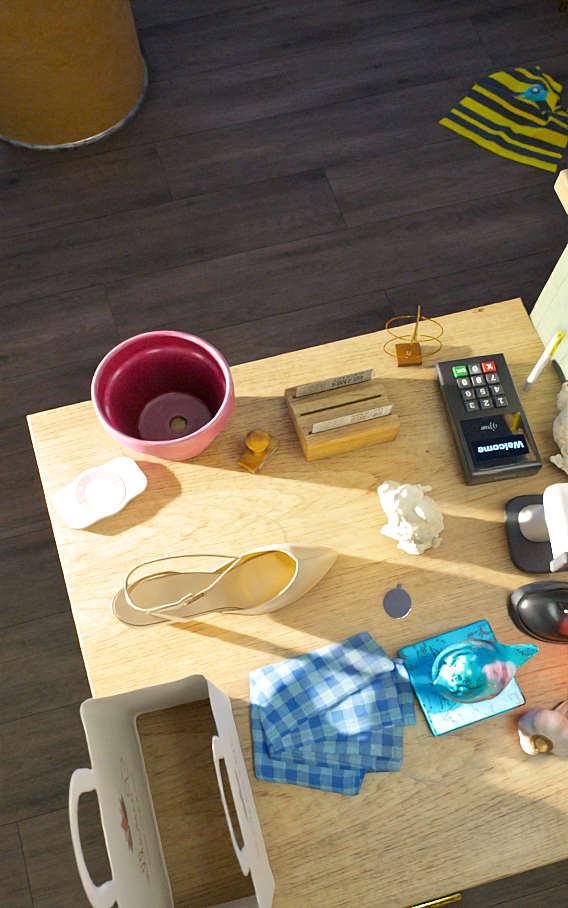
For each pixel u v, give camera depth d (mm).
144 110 2163
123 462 1039
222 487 1037
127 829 764
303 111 2164
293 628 981
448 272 2010
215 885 892
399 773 930
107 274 2004
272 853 903
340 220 2056
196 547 1013
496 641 962
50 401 1896
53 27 1790
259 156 2118
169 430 1049
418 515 927
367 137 2138
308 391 1033
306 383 1051
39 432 1060
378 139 2136
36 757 1648
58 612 1741
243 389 1081
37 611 1742
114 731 821
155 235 2040
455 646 845
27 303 1978
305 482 1040
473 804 919
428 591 996
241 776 840
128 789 814
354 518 1025
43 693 1688
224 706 861
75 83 1944
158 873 852
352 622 984
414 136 2140
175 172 2101
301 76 2201
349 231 2046
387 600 991
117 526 1021
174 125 2148
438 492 1036
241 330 1957
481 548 1013
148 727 945
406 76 2202
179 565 1005
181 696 871
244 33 2248
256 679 945
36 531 1797
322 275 2006
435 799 921
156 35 2245
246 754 936
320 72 2206
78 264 2013
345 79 2199
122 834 739
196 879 894
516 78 2164
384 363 1094
